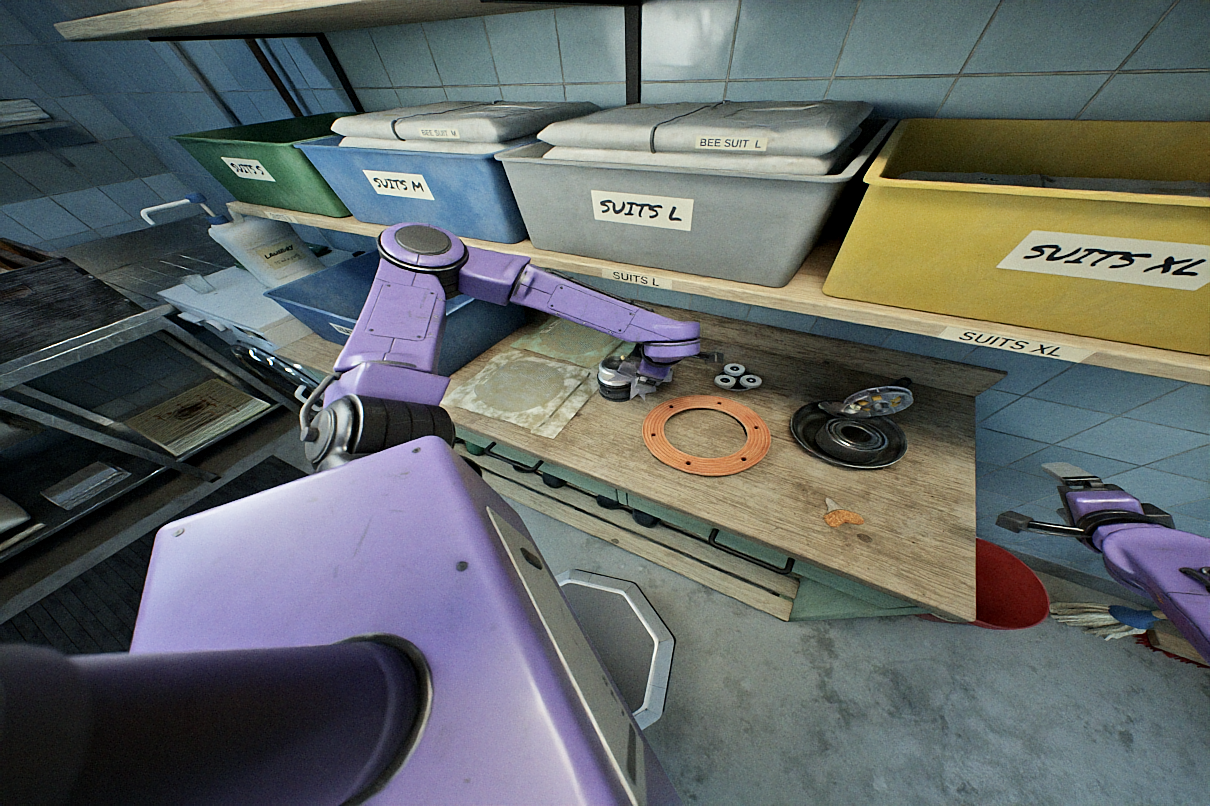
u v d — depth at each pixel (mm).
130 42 1082
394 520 216
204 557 205
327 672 120
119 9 551
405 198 616
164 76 1139
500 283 458
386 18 585
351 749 116
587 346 1016
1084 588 1253
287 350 1094
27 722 58
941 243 350
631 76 631
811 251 521
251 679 97
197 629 179
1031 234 317
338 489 233
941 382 839
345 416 304
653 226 465
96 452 1646
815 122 400
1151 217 279
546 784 136
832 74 533
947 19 454
